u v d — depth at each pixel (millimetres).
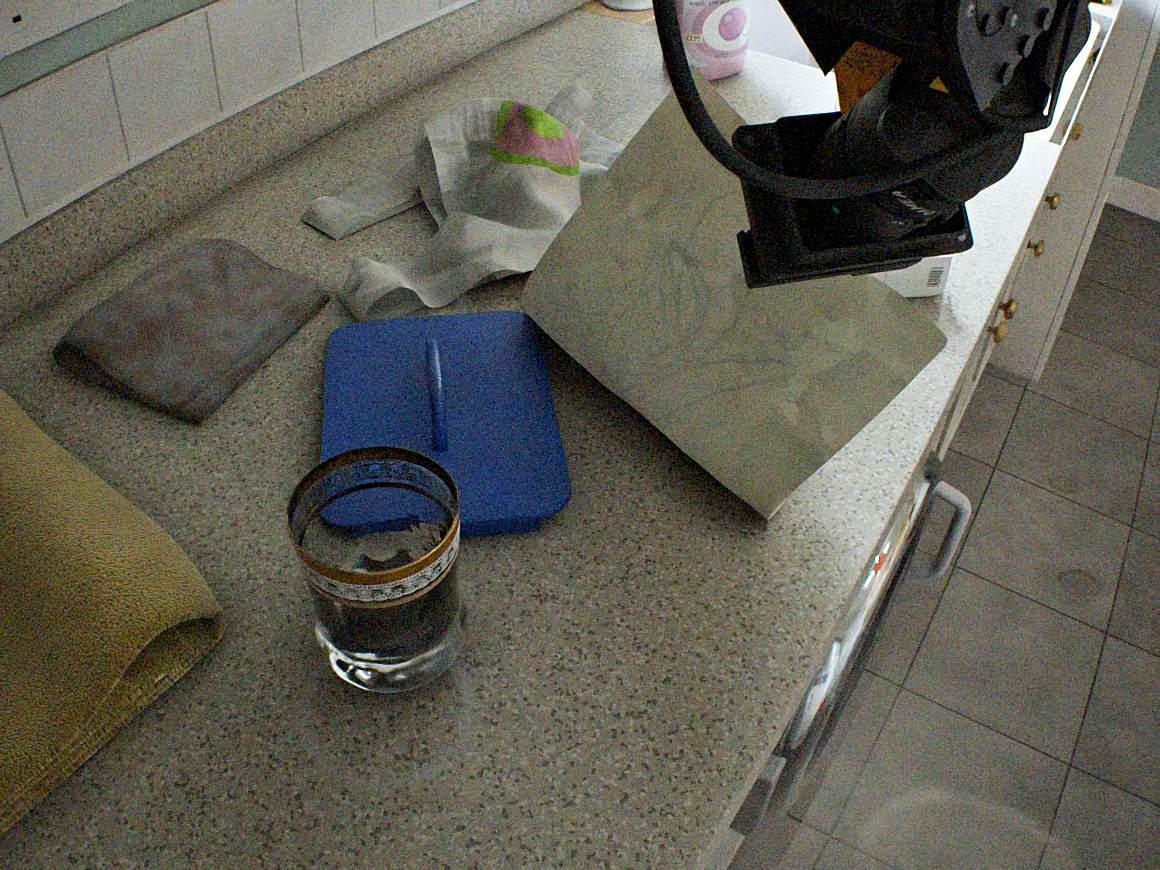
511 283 722
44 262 687
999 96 336
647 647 489
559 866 403
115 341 632
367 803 423
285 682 468
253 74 808
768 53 1460
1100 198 1798
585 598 512
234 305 685
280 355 656
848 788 1397
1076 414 2036
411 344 645
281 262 741
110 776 424
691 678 476
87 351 620
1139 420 2026
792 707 481
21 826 400
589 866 404
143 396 614
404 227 779
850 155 375
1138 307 2361
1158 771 1394
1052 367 2157
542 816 421
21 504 483
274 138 847
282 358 654
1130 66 1620
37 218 675
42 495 490
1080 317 2313
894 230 400
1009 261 769
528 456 570
